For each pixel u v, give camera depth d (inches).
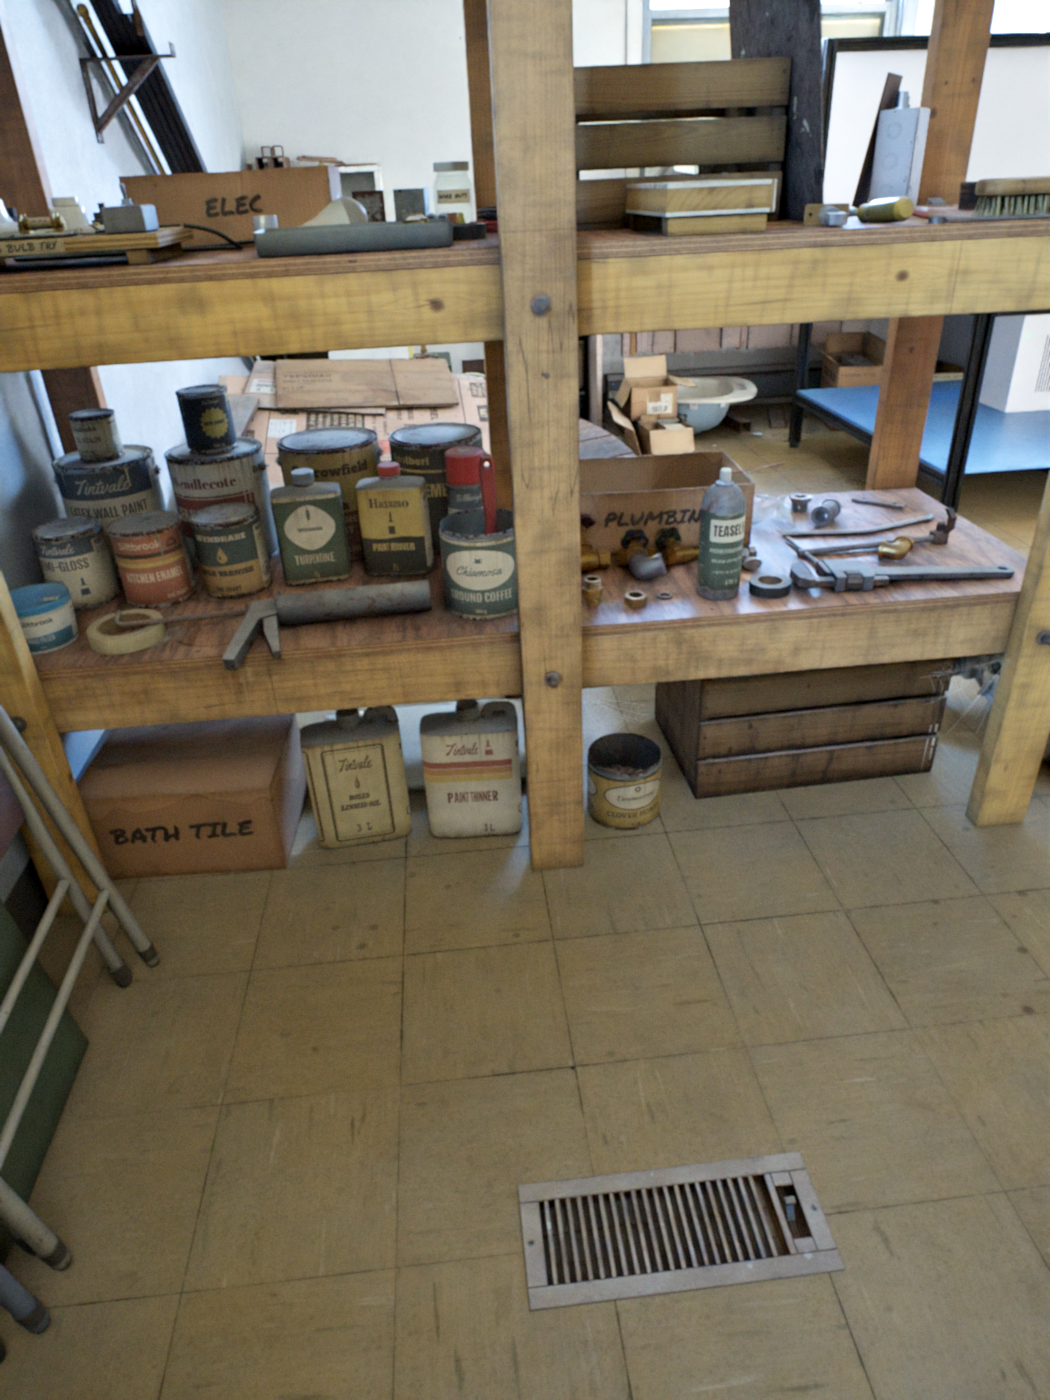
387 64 141.95
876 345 151.95
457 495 58.44
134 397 83.75
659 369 144.34
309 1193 41.32
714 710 62.20
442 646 52.81
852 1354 34.71
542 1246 38.70
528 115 39.00
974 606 54.92
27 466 61.21
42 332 42.68
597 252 43.30
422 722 60.27
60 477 59.99
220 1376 34.98
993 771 59.45
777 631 54.44
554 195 40.61
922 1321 35.59
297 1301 37.28
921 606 54.54
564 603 50.56
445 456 57.99
